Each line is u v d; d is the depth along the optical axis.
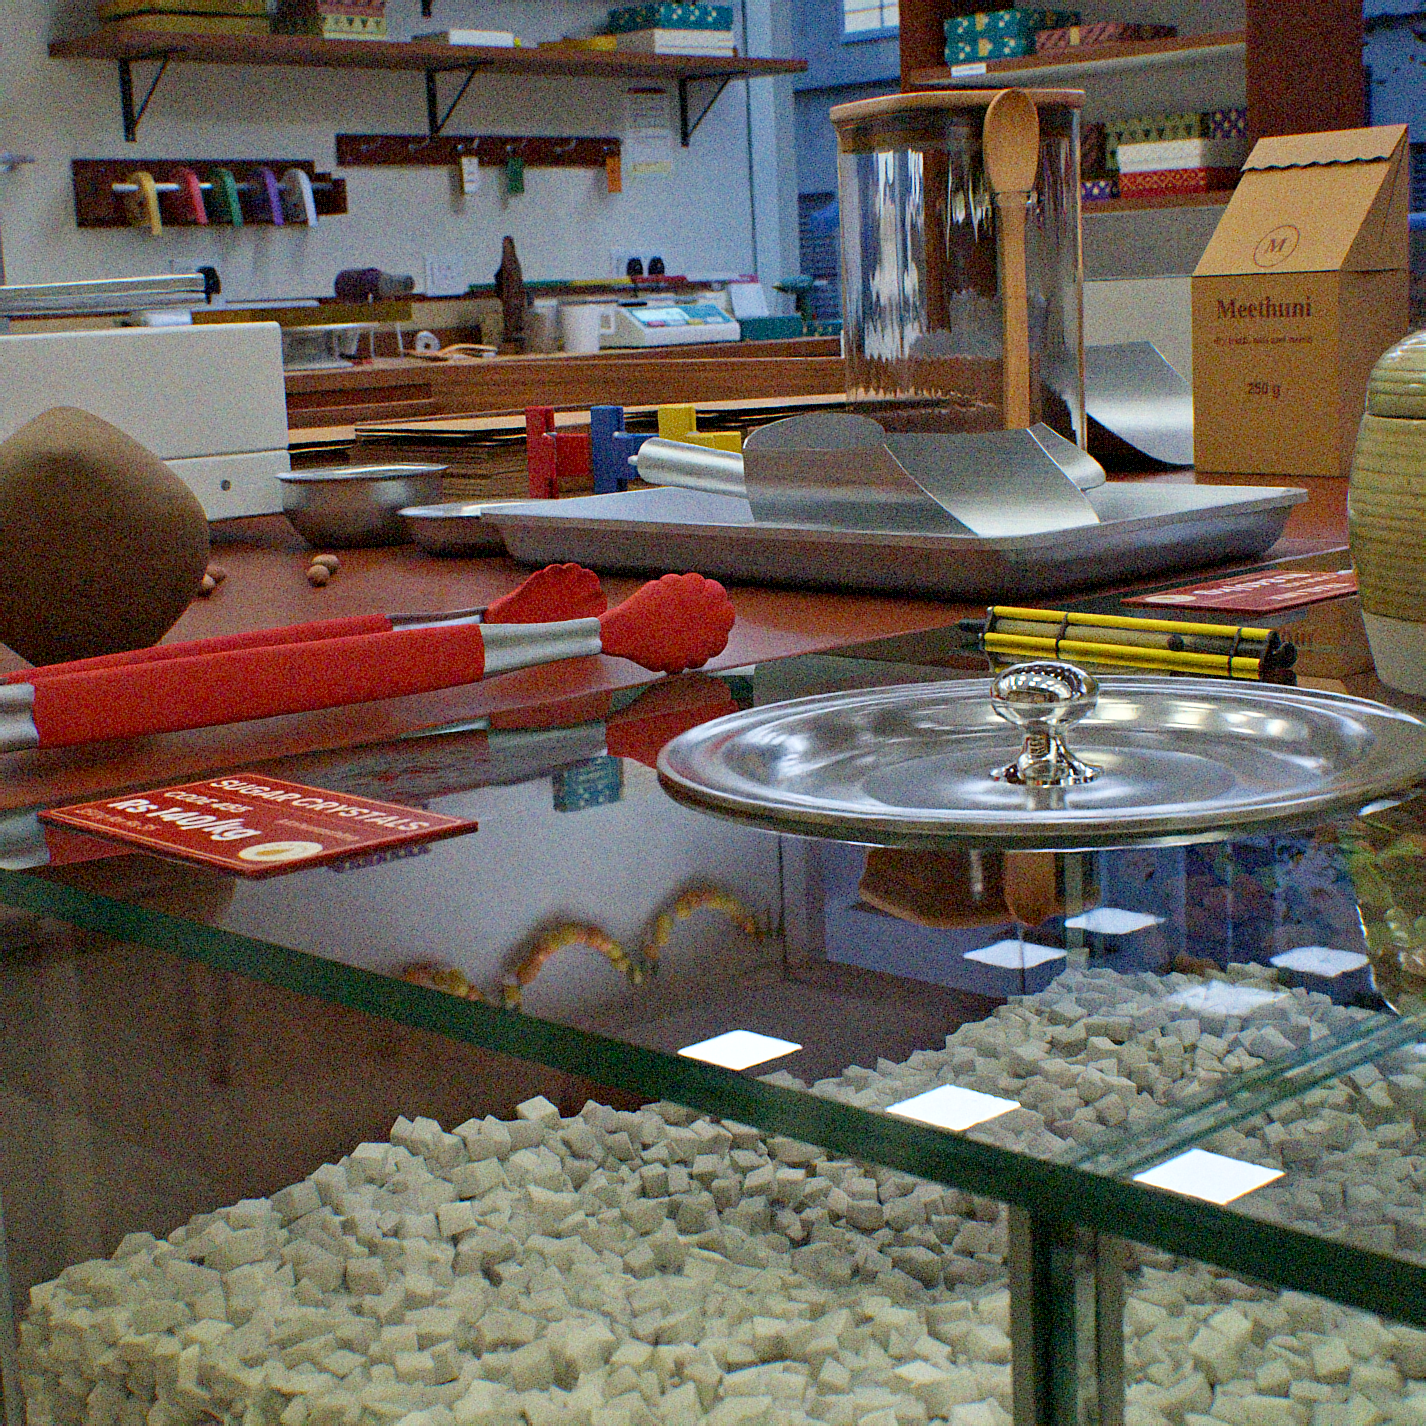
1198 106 5.164
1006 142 1.138
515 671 0.759
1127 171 4.979
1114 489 1.038
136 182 4.922
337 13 5.071
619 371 1.620
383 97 5.425
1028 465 0.954
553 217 5.793
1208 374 1.363
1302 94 4.748
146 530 0.697
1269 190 1.358
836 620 0.840
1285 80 4.704
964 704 0.667
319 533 1.167
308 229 5.320
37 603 0.705
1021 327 1.152
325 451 1.492
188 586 0.720
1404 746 0.571
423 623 0.743
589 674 0.746
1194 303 1.364
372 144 5.352
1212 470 1.370
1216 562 0.949
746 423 1.254
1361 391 1.310
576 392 1.654
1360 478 0.647
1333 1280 0.290
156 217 4.913
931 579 0.874
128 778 0.613
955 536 0.855
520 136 5.680
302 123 5.285
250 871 0.501
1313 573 0.899
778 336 5.498
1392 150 1.303
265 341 1.213
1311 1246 0.292
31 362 1.127
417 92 5.488
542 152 5.729
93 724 0.631
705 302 5.864
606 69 5.670
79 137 4.922
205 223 4.974
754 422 1.261
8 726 0.619
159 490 0.696
